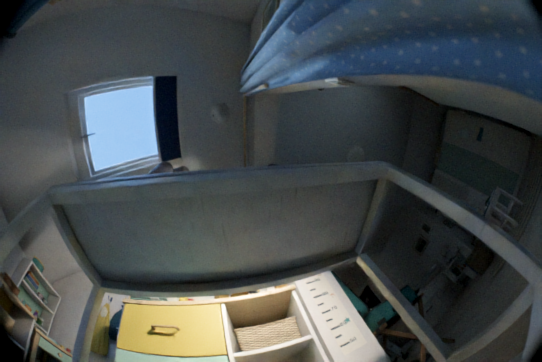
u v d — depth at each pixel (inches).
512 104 4.19
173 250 15.29
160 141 53.78
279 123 82.74
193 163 67.64
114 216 12.00
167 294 15.75
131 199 10.90
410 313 13.02
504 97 4.44
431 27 4.01
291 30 13.40
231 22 56.00
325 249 21.88
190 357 17.35
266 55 22.48
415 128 110.84
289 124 84.36
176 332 19.28
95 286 12.12
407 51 6.84
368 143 103.74
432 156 116.06
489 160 61.62
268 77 27.18
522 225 16.01
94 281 12.00
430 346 8.48
